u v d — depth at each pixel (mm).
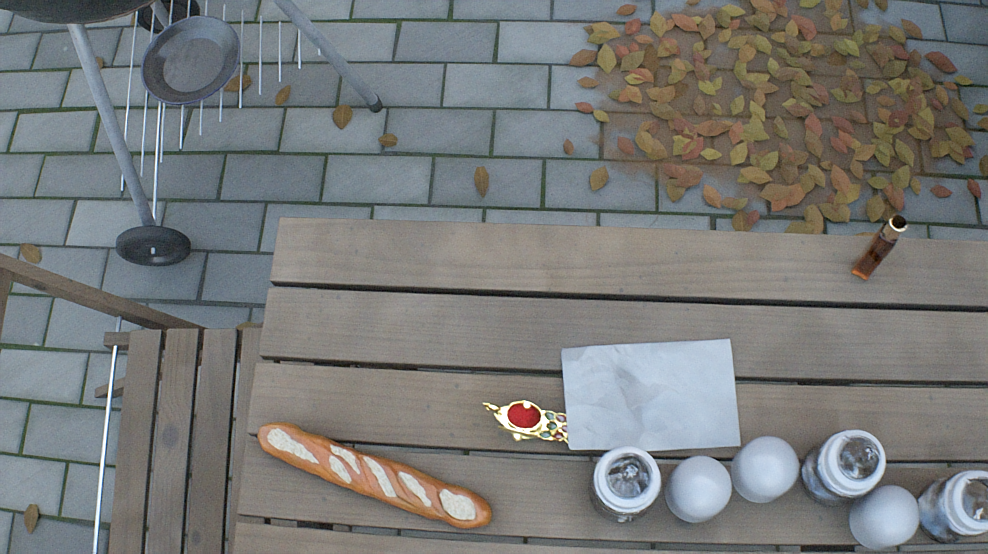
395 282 989
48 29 2090
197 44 1717
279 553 891
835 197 1760
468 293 995
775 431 900
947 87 1839
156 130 1949
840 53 1885
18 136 1977
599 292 969
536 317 963
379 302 982
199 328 1424
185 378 1264
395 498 882
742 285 960
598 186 1807
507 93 1914
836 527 860
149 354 1280
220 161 1907
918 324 928
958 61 1872
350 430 933
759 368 925
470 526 872
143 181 1904
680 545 1559
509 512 891
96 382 1743
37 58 2056
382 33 1994
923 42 1895
